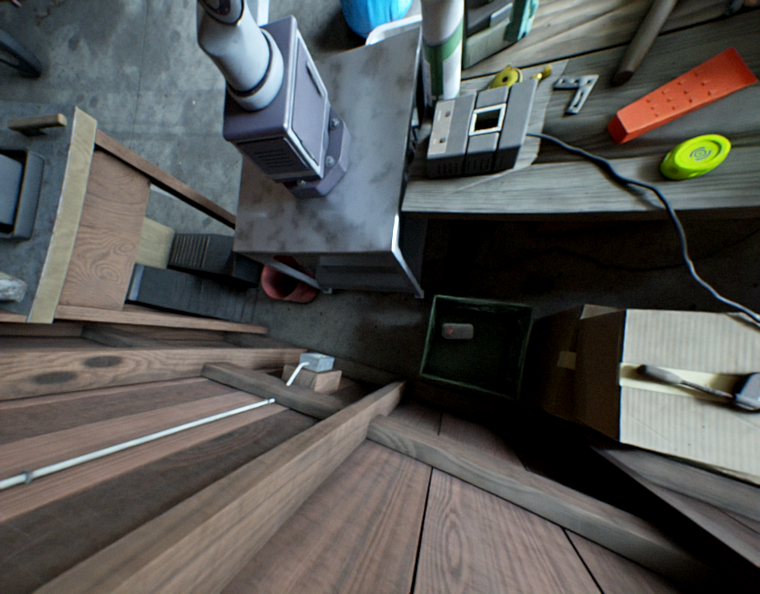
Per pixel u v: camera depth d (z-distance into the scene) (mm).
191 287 1721
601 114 545
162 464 448
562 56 579
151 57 2207
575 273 1135
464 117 557
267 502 321
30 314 805
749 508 927
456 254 840
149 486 400
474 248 787
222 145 1915
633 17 549
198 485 415
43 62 2638
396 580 336
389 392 873
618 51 549
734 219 1022
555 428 1076
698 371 572
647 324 599
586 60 564
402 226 1128
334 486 470
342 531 382
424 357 1032
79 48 2492
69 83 2513
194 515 246
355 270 1202
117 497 376
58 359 612
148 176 988
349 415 564
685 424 571
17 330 996
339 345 1468
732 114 491
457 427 995
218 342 1615
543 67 587
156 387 749
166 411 619
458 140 557
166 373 807
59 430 500
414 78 697
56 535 321
